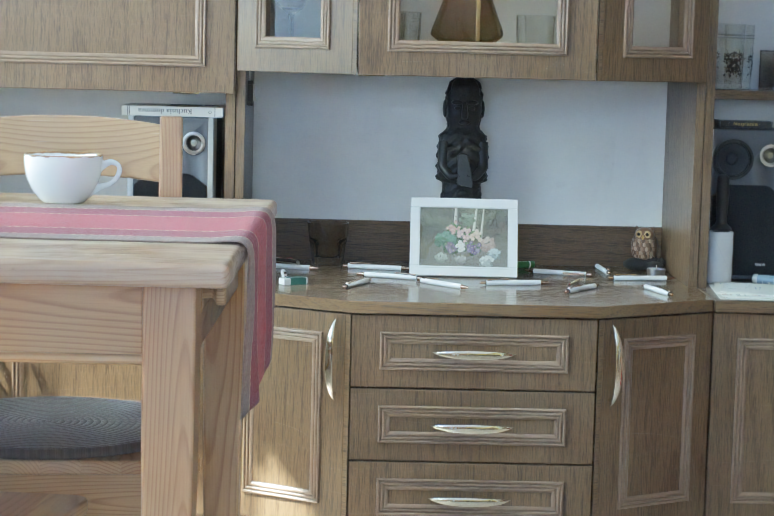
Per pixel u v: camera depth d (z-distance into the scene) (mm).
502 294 3465
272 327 2310
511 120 3929
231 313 2430
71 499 2072
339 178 3936
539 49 3441
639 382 3404
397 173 3937
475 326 3342
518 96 3924
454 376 3351
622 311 3364
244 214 2246
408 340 3340
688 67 3548
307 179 3935
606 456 3384
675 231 3791
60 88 3552
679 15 3543
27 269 1771
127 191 3658
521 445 3363
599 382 3359
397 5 3428
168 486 1835
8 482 2278
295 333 3387
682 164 3730
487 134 3932
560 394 3359
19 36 3540
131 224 2112
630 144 3940
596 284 3586
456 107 3817
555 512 3379
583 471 3375
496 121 3929
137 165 2634
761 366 3487
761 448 3504
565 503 3381
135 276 1772
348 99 3918
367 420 3357
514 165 3940
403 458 3366
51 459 2258
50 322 1825
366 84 3916
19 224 2080
